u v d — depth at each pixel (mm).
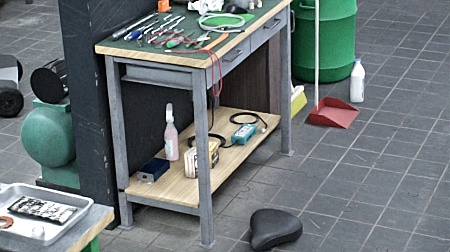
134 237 3872
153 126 4138
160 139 4220
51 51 6039
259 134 4297
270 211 3817
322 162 4437
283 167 4404
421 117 4869
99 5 3579
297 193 4166
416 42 5931
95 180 3852
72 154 4073
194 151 3903
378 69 5526
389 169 4345
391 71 5486
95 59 3610
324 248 3739
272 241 3694
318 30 5177
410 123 4805
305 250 3731
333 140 4654
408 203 4046
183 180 3908
